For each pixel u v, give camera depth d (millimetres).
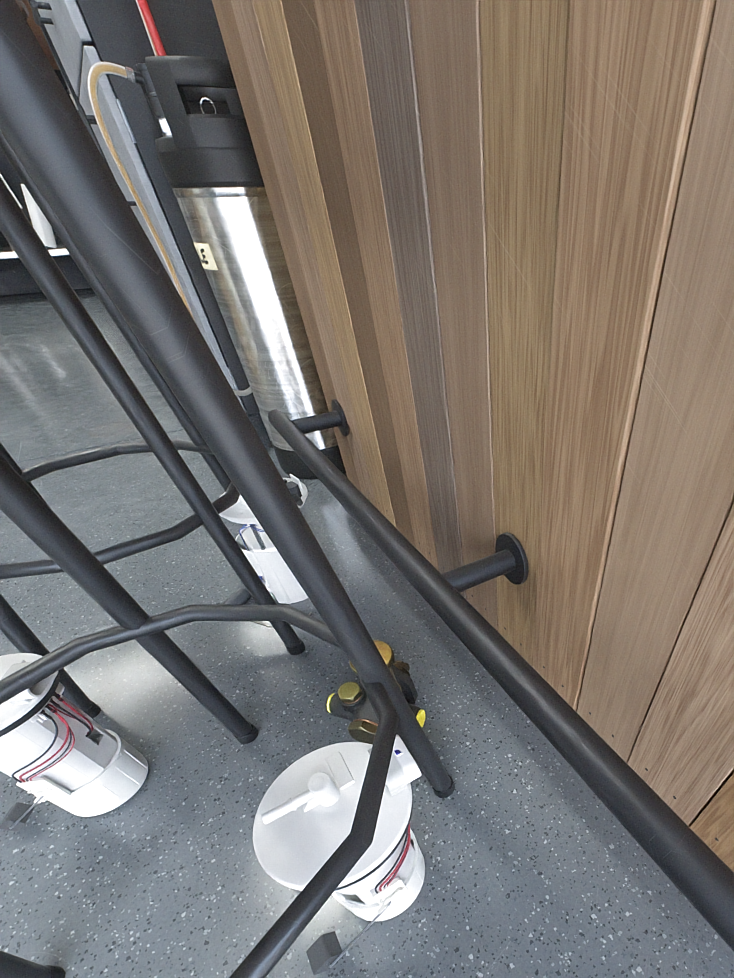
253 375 958
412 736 413
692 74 195
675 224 229
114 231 144
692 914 441
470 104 301
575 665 506
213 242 792
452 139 327
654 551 337
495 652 393
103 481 1126
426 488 652
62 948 427
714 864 267
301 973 411
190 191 746
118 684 657
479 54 280
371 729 542
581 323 299
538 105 262
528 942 426
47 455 1243
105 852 489
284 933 227
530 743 579
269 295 850
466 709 618
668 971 409
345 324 642
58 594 808
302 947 425
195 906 451
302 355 934
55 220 468
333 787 324
